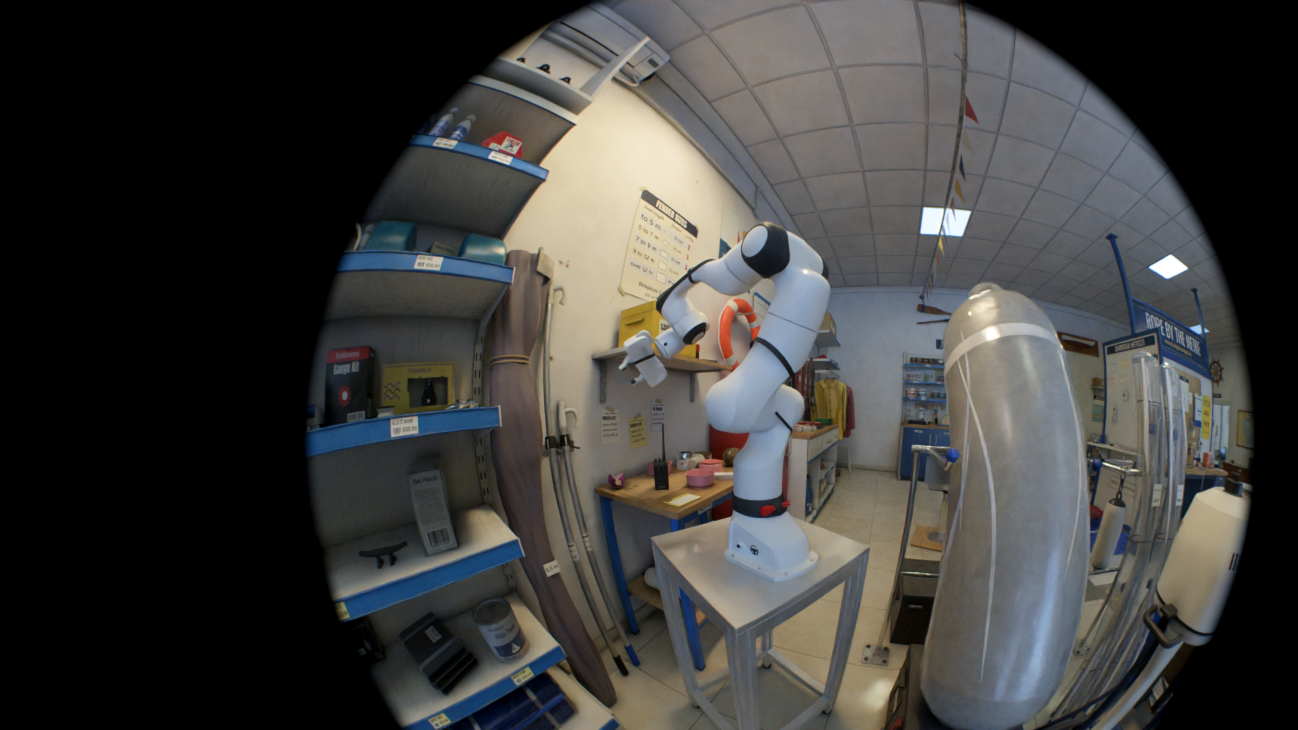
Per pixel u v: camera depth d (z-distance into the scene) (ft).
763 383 1.679
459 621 1.073
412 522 0.896
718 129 4.012
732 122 3.889
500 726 0.561
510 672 0.958
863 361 15.519
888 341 14.843
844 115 3.539
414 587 0.471
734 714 2.385
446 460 1.331
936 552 6.413
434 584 0.627
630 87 1.644
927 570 4.001
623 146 2.345
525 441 1.838
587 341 2.972
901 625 3.513
